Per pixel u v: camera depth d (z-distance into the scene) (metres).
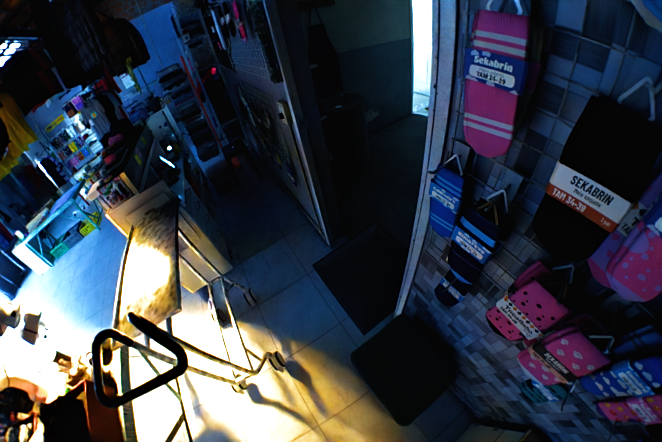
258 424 0.976
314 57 1.926
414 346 0.760
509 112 0.196
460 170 0.348
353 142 2.088
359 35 2.061
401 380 0.681
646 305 0.123
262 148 2.531
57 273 2.128
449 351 0.777
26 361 1.086
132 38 1.957
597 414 0.191
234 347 1.339
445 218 0.430
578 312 0.227
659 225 0.079
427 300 0.764
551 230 0.214
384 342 0.798
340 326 1.358
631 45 0.080
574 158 0.158
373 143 2.750
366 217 1.957
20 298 1.830
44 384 0.504
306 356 1.252
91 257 2.238
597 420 0.188
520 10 0.130
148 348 0.543
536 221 0.237
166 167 1.659
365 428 0.908
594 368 0.150
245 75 1.571
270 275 1.714
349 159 2.211
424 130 2.792
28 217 2.883
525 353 0.286
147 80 4.463
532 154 0.252
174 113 5.350
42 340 1.325
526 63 0.152
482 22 0.167
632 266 0.111
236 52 1.362
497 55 0.173
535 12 0.154
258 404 1.064
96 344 0.380
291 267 1.737
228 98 2.711
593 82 0.136
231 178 2.563
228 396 1.103
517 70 0.163
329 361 1.212
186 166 1.795
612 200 0.130
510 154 0.286
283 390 1.117
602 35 0.103
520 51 0.151
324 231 1.712
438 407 0.903
